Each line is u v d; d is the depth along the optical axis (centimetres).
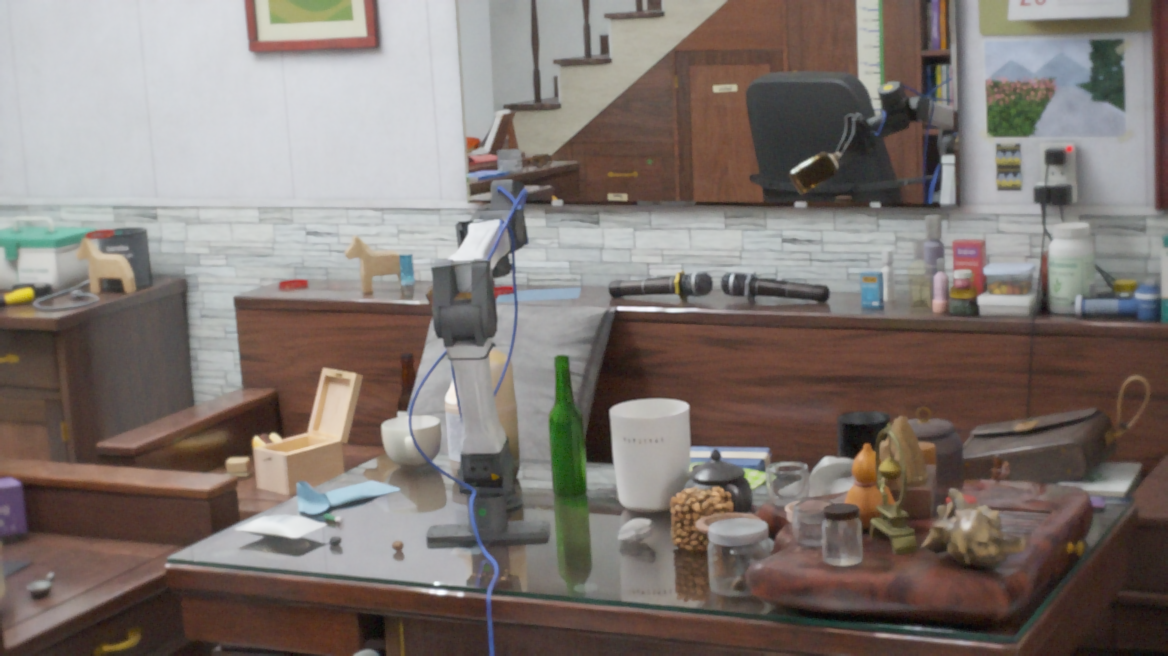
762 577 321.2
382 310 498.9
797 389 459.2
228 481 437.4
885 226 467.5
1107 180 445.3
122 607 409.5
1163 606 378.2
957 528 312.7
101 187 555.4
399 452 413.5
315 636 359.7
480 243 364.7
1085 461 406.2
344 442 478.5
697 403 469.8
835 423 457.0
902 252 467.0
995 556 309.5
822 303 463.6
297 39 519.5
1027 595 312.8
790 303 465.8
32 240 538.9
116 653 409.6
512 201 383.0
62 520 449.7
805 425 460.0
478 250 362.0
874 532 331.2
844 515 317.0
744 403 465.1
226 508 437.4
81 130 554.5
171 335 546.2
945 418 446.4
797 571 318.2
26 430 521.0
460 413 370.5
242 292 542.8
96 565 427.3
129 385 532.2
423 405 470.9
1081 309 430.9
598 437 481.9
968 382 442.7
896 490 339.7
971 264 452.8
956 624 316.2
